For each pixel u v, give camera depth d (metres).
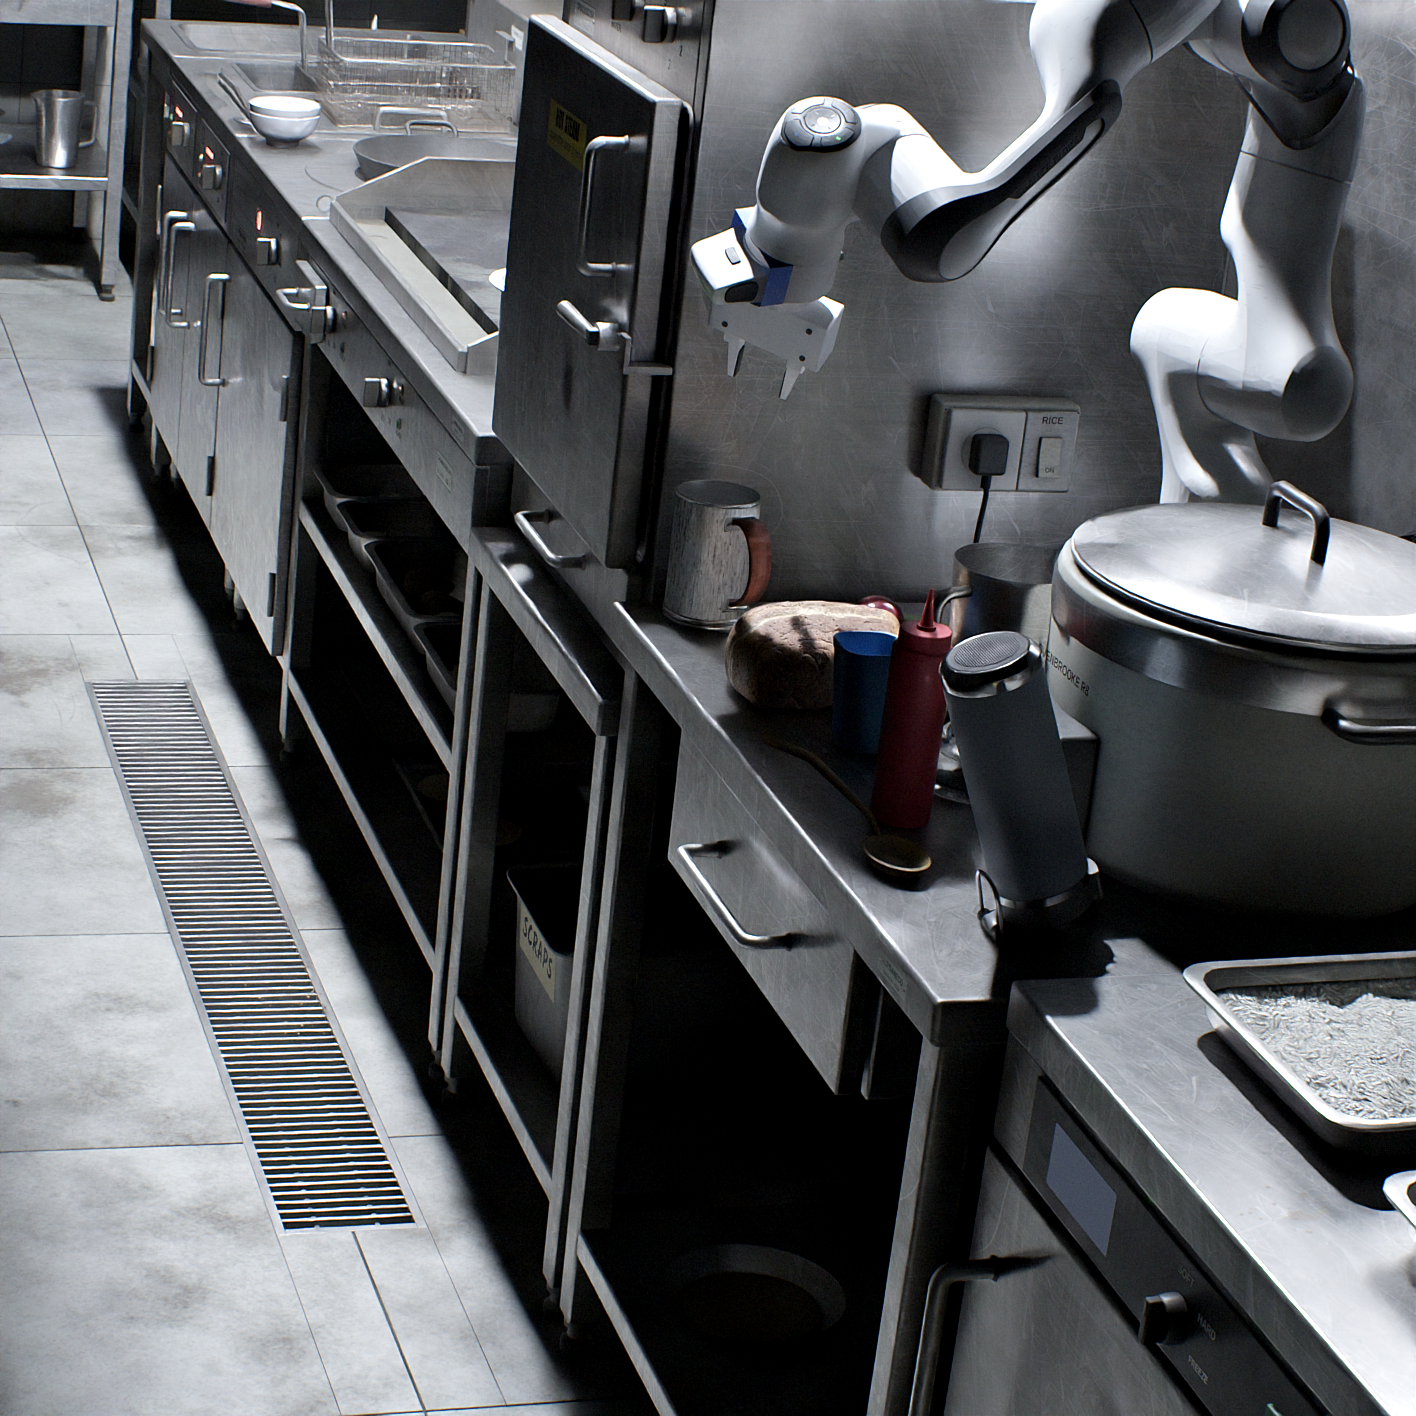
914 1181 2.521
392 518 4.690
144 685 5.282
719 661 3.110
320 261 4.647
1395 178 3.218
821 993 2.722
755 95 3.131
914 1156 2.521
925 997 2.457
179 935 4.416
